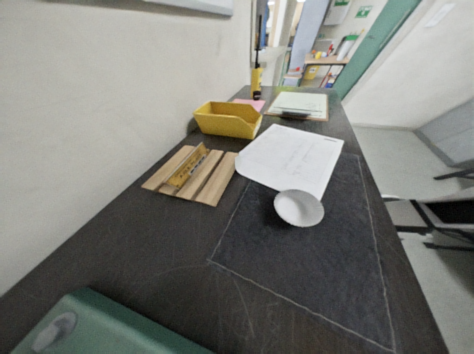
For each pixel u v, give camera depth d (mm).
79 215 182
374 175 1213
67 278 145
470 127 1179
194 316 122
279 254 151
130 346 100
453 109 1357
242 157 275
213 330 116
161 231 177
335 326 113
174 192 189
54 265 154
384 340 107
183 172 188
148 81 213
